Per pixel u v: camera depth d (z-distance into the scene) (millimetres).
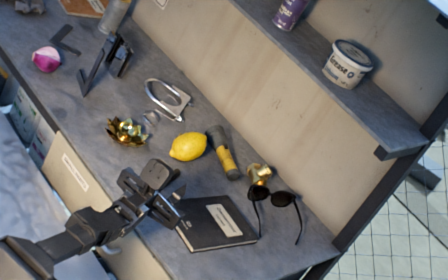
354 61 1630
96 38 2175
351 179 1885
